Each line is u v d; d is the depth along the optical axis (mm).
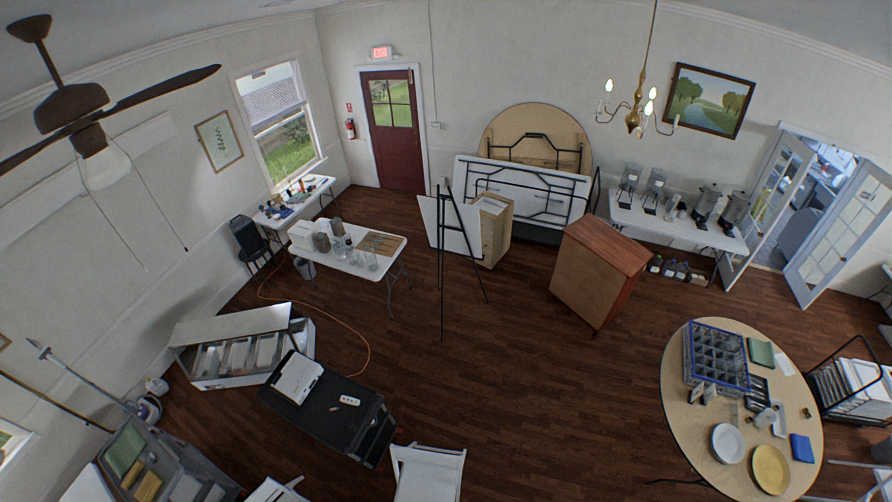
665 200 3295
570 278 2815
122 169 771
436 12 3099
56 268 1514
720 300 3016
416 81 3785
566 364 2693
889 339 1961
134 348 2272
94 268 1844
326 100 4370
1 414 1034
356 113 4482
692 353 1715
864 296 2548
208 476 1503
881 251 2131
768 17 1409
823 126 1957
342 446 1513
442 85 3712
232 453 2064
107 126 1735
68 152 1475
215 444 2103
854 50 1254
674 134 2923
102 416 1885
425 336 3042
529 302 3293
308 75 3874
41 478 1229
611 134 3272
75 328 1688
